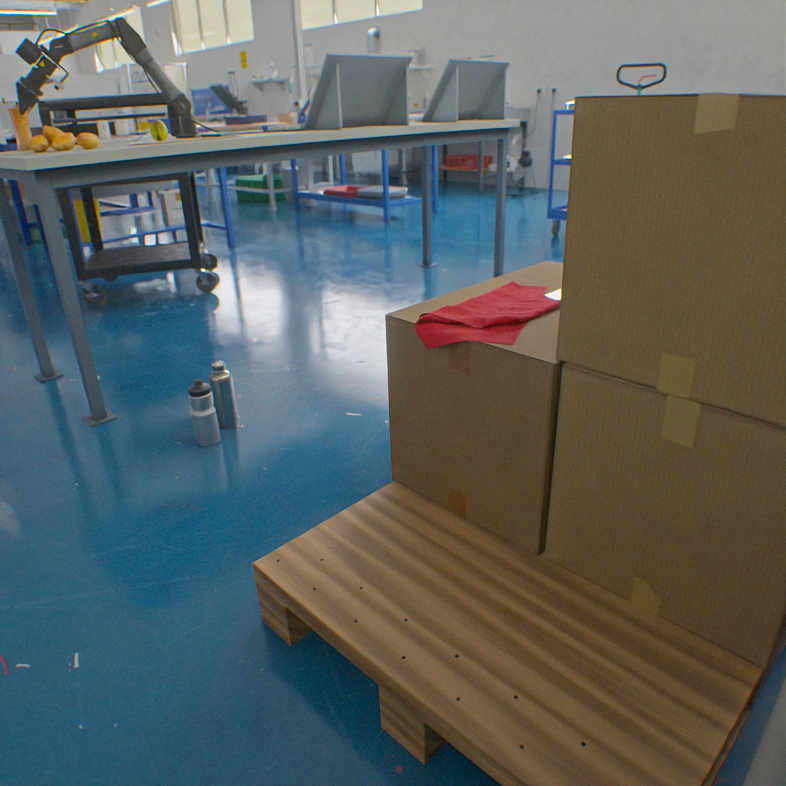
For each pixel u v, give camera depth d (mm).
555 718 853
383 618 1039
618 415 949
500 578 1118
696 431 867
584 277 925
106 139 4129
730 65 5393
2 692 1082
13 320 3157
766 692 1035
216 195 7542
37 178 1729
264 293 3430
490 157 7541
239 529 1514
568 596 1069
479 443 1181
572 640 980
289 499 1624
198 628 1222
